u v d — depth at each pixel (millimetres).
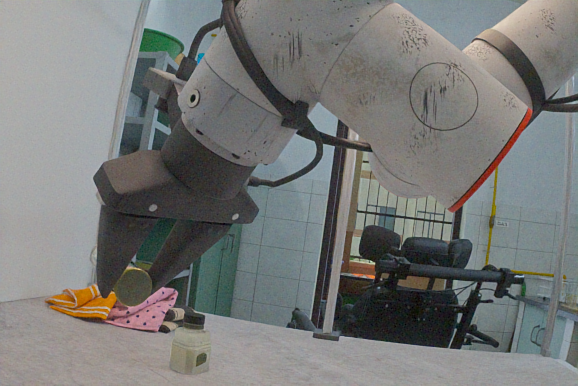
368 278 5354
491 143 245
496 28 369
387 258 1640
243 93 290
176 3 2920
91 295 934
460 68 256
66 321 863
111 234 327
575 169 3253
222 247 3031
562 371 885
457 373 885
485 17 3448
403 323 1811
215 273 2939
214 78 295
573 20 340
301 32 272
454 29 3472
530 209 3275
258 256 3499
